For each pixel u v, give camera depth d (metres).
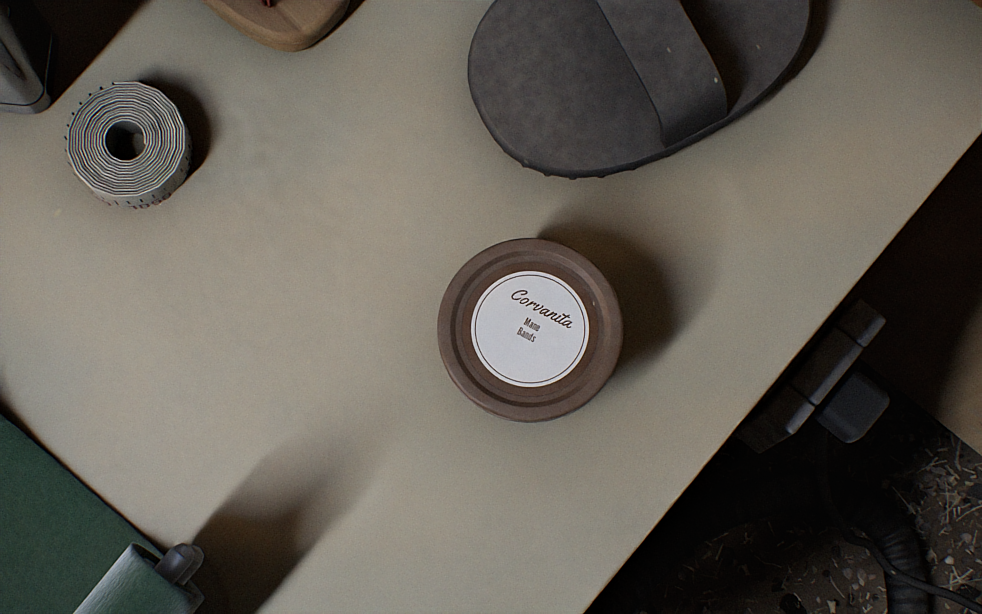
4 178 0.837
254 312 0.828
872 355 1.542
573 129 0.816
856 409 0.959
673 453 0.818
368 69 0.843
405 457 0.819
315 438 0.820
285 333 0.827
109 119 0.817
